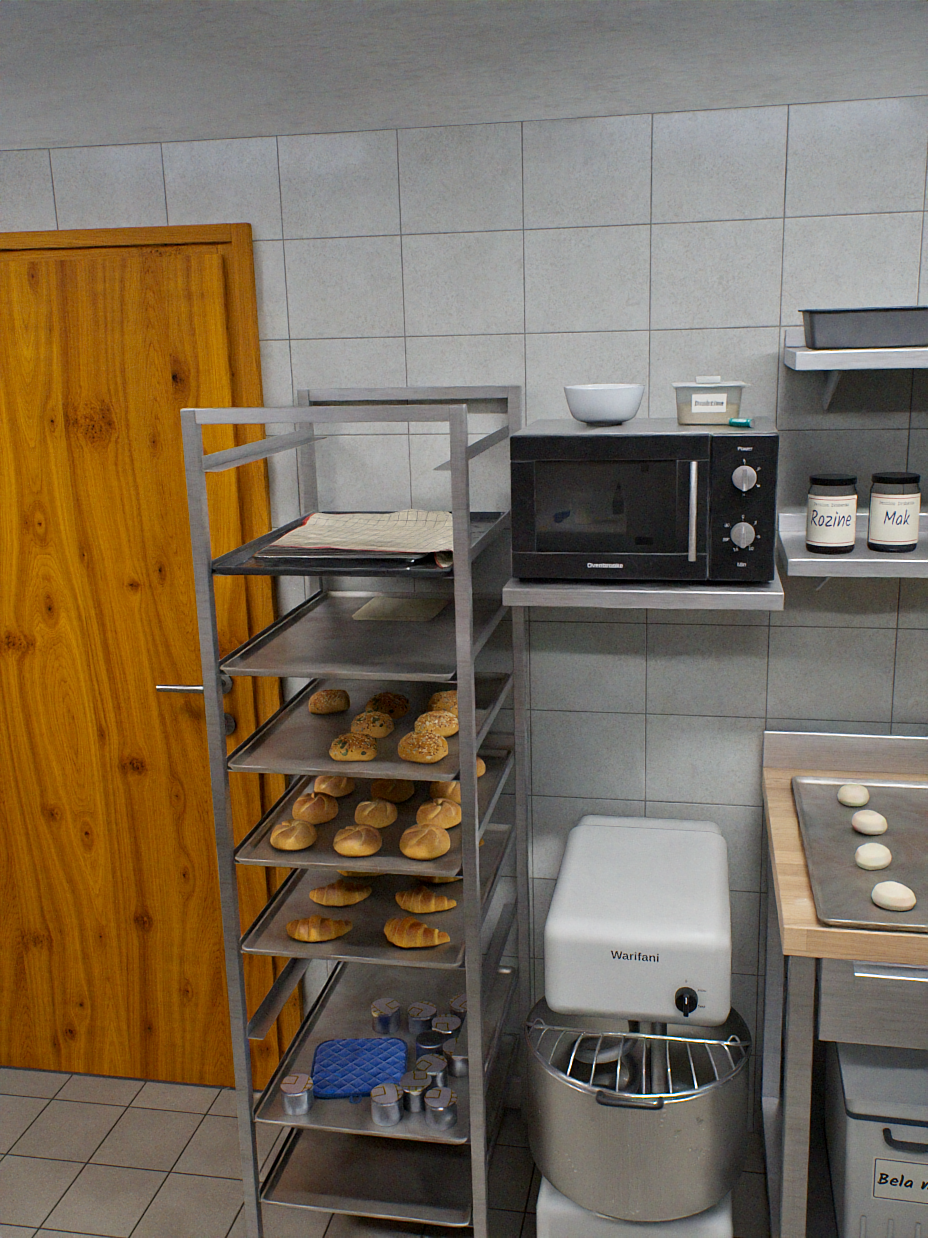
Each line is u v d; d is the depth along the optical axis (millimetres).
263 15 2370
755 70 2227
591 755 2600
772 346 2328
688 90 2256
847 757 2466
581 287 2370
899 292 2263
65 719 2792
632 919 2089
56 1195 2611
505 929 2572
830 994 1876
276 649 2174
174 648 2695
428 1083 2257
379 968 2758
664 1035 2086
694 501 2013
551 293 2383
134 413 2579
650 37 2247
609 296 2364
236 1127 2811
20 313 2573
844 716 2475
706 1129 2010
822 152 2231
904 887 1889
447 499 2524
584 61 2278
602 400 2165
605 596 2099
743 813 2566
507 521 2431
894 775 2443
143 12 2412
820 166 2237
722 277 2316
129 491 2624
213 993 2896
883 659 2432
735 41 2222
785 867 2048
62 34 2454
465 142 2346
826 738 2464
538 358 2419
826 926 1848
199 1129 2809
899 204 2227
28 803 2866
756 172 2260
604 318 2376
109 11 2425
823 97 2216
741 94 2241
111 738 2781
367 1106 2273
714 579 2082
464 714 1962
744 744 2529
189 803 2783
